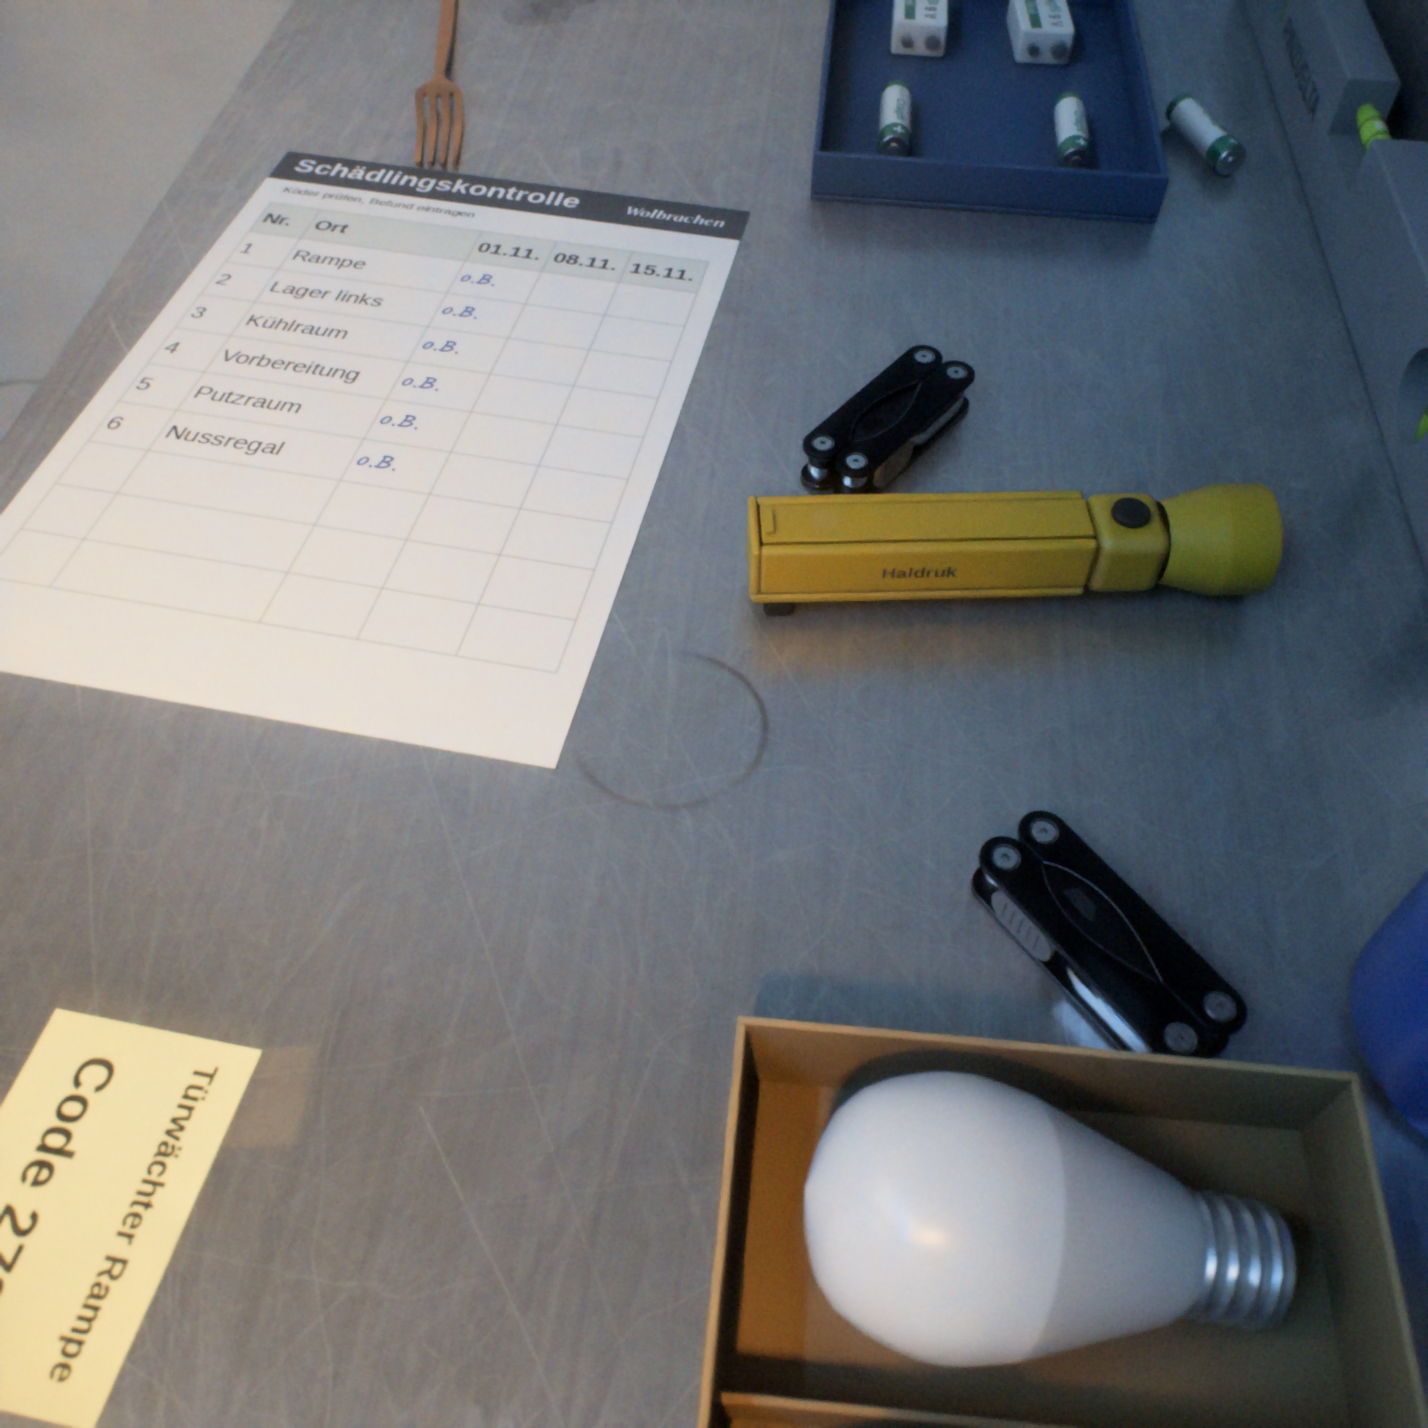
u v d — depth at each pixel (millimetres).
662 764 383
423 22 661
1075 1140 269
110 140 890
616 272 531
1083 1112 319
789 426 477
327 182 567
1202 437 478
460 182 569
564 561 431
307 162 576
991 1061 301
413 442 465
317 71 627
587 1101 320
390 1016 332
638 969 342
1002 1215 250
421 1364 283
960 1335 251
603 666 405
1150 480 463
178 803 370
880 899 357
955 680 405
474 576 426
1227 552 404
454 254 536
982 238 554
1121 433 479
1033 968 345
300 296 516
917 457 466
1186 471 467
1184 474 466
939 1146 257
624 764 382
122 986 336
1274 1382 284
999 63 643
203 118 872
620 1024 333
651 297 521
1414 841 373
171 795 372
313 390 481
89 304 1001
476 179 571
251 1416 276
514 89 621
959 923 353
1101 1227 258
